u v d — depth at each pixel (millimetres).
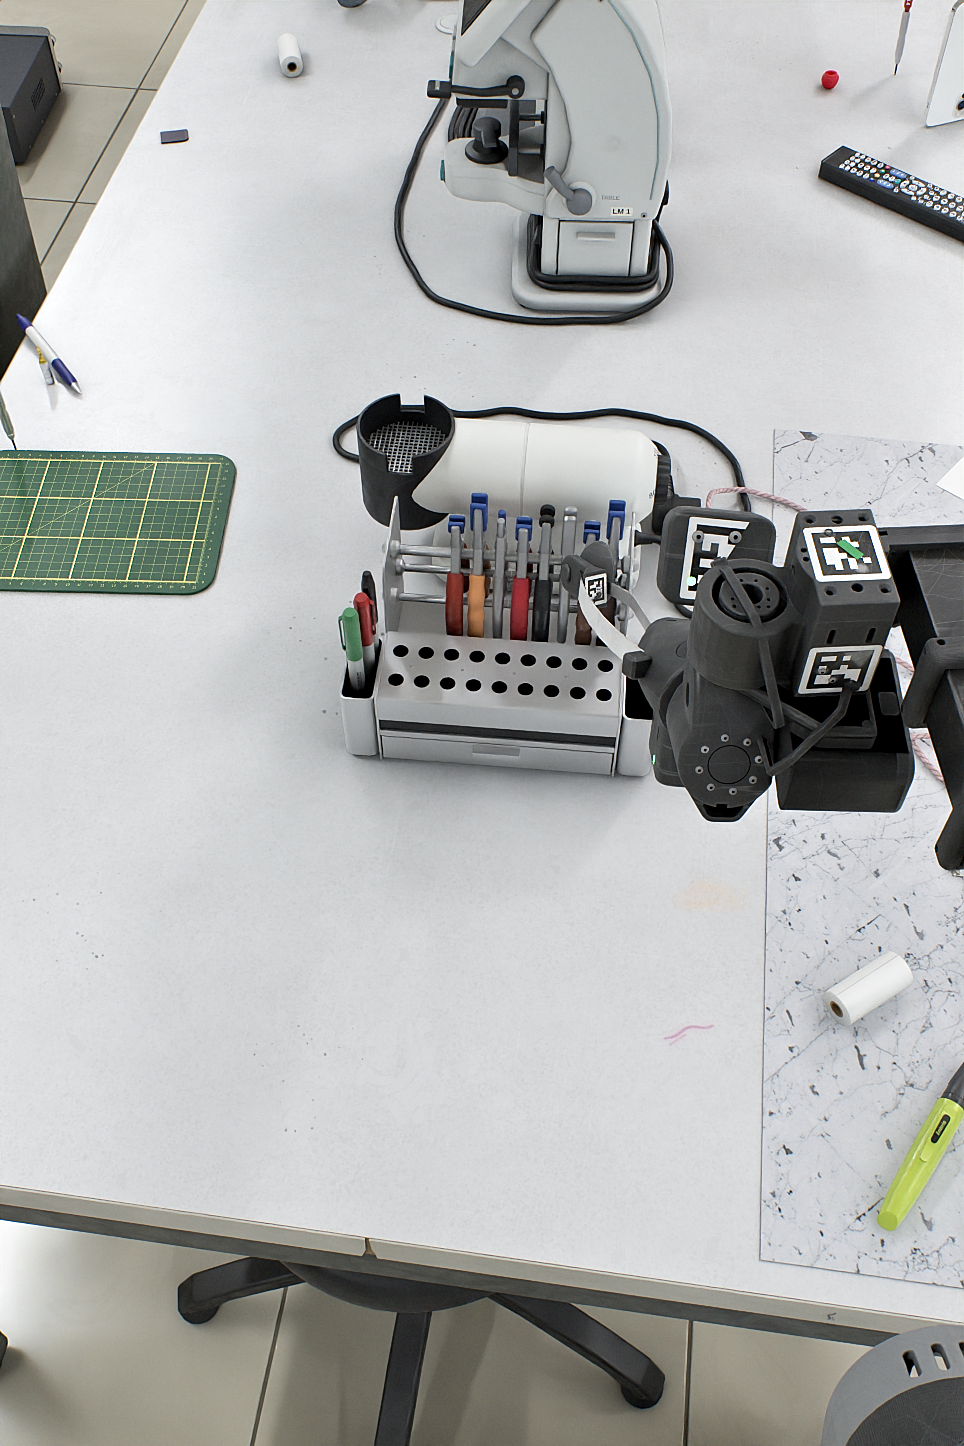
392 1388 1416
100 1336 1548
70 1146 903
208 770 1084
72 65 3227
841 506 1260
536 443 1109
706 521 674
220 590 1199
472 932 998
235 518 1252
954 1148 901
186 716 1116
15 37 3032
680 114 1666
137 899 1015
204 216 1538
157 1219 894
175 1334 1549
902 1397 306
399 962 984
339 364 1384
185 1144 904
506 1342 1544
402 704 1028
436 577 1208
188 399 1351
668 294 1452
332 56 1750
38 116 3014
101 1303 1569
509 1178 891
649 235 1382
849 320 1426
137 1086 928
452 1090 926
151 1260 1597
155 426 1328
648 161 1310
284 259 1490
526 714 1023
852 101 1684
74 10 3386
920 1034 949
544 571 1034
